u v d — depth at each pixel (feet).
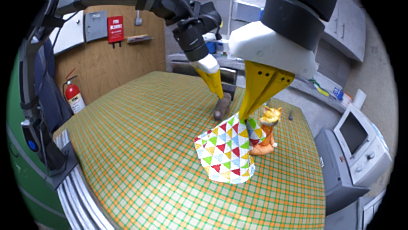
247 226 0.467
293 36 0.164
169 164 0.826
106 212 0.405
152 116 1.277
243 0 1.786
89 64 2.027
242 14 0.298
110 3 0.266
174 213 0.539
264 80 0.351
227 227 0.475
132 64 3.591
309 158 0.841
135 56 3.550
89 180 0.551
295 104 2.118
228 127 0.813
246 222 0.490
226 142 0.843
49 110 0.718
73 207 0.255
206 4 0.525
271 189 0.660
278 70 0.317
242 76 2.423
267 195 0.627
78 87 1.768
